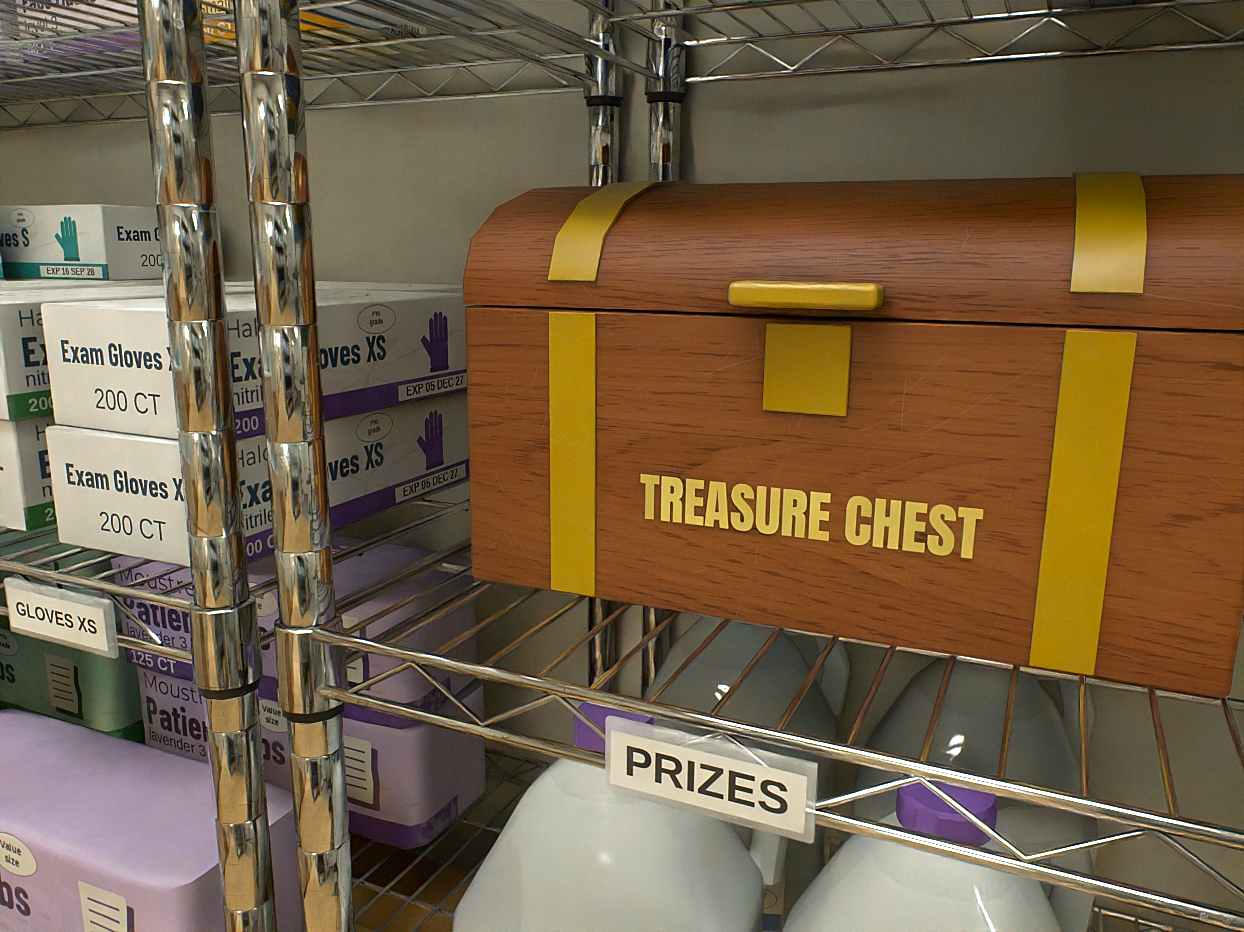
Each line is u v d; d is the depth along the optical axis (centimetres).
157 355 49.0
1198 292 34.2
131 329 49.4
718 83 75.1
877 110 70.5
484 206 86.1
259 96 37.8
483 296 45.6
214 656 45.1
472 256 45.9
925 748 32.8
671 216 43.7
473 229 87.0
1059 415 36.6
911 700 62.9
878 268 38.6
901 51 67.8
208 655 45.1
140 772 70.3
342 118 90.7
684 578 44.4
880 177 71.4
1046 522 37.6
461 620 82.1
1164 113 63.1
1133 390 35.6
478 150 85.2
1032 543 38.1
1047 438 37.1
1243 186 37.3
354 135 90.5
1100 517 36.8
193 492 43.7
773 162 74.5
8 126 108.3
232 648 45.2
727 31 74.0
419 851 105.5
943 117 68.8
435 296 64.2
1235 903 70.9
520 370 45.6
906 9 68.4
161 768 70.8
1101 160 65.2
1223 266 34.1
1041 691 61.7
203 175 41.2
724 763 33.5
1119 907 74.5
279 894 66.3
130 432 51.0
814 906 45.9
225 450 43.8
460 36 58.7
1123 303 35.2
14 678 98.5
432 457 66.3
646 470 44.1
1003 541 38.5
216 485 43.8
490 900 49.1
